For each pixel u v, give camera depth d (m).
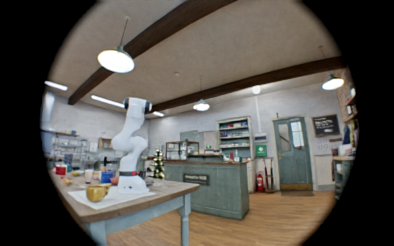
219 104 5.225
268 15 1.783
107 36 2.071
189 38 2.249
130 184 0.882
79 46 2.174
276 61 2.807
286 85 3.826
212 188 2.444
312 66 2.693
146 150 6.867
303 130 3.636
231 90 3.670
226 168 2.382
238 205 2.151
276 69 3.090
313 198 2.666
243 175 2.425
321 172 3.172
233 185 2.263
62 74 2.920
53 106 3.824
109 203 0.642
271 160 3.903
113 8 1.602
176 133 6.100
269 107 4.254
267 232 1.631
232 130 4.664
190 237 1.625
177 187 1.079
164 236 1.633
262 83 3.301
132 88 3.919
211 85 3.849
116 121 5.768
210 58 2.759
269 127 4.148
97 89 3.856
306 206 2.304
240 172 2.297
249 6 1.672
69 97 4.245
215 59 2.790
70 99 4.067
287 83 3.711
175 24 1.735
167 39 2.253
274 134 4.035
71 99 3.972
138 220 0.737
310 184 3.286
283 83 3.719
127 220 0.683
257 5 1.647
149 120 7.287
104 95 4.282
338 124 3.159
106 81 3.462
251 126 4.444
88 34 1.957
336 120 3.209
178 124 6.139
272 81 3.204
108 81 3.469
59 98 4.014
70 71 2.863
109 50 1.409
